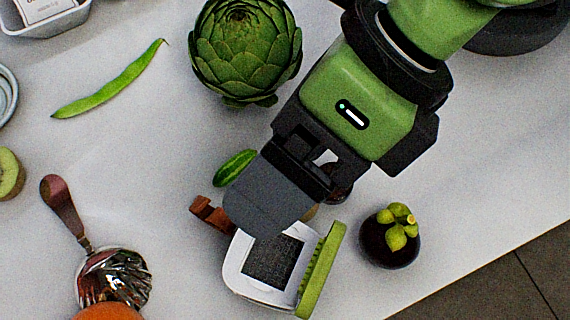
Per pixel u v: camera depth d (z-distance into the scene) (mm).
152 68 683
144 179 640
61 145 657
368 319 583
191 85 674
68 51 695
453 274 593
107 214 629
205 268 606
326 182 310
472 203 616
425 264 598
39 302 603
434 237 606
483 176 624
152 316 593
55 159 652
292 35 565
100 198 635
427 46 294
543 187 618
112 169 645
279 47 551
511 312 1416
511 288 1434
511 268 1449
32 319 597
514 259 1456
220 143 650
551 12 629
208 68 555
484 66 665
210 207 617
